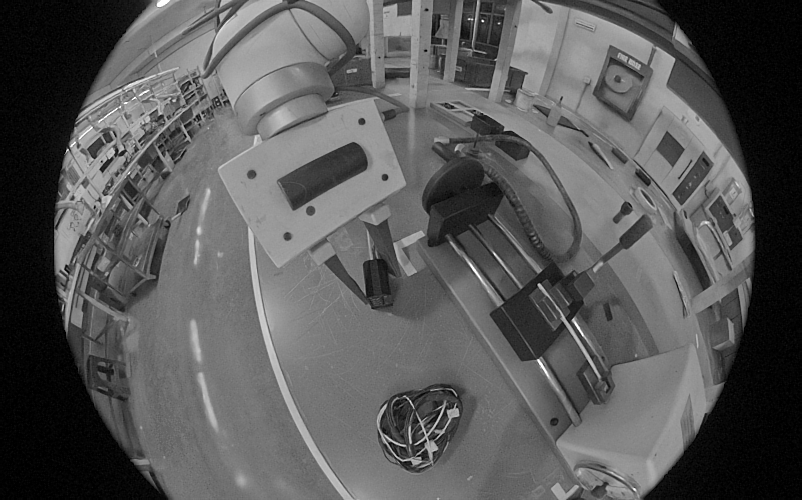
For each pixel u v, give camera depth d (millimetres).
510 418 151
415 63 422
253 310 956
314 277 244
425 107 547
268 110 95
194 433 425
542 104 752
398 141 418
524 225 212
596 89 1335
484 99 650
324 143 132
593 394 109
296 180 119
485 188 228
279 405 690
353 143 140
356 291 185
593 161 460
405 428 129
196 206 1448
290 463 509
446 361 193
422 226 289
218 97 4252
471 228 241
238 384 707
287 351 191
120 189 554
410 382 181
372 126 150
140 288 879
